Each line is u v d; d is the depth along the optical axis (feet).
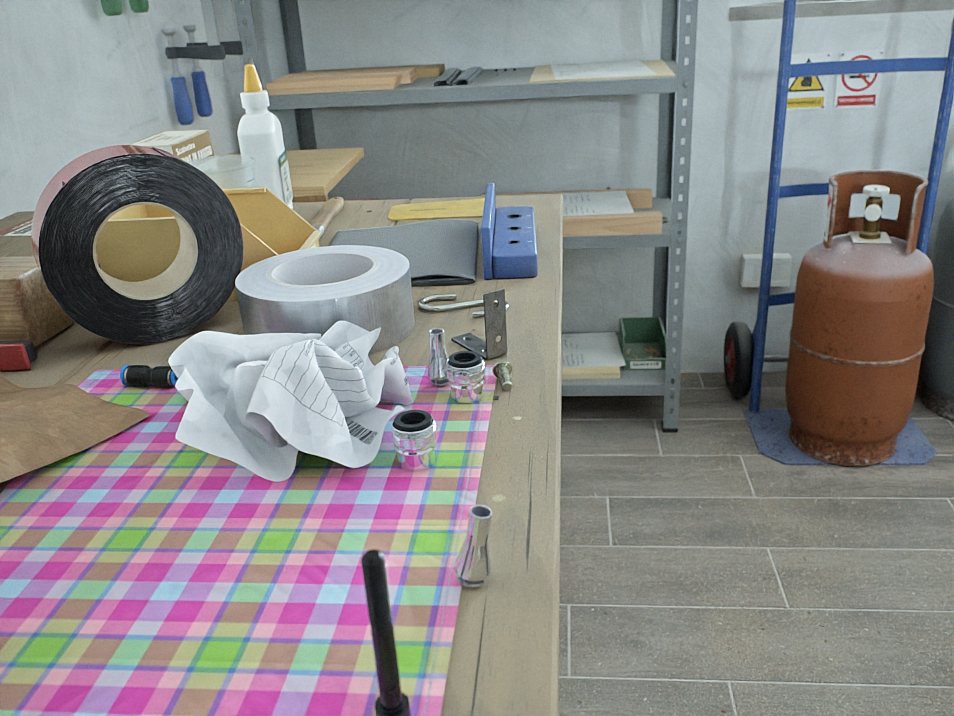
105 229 2.368
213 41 5.060
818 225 7.166
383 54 6.901
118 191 2.008
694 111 6.872
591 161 7.109
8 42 3.744
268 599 1.243
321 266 2.255
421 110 7.060
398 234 2.893
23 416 1.703
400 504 1.448
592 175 7.157
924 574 5.142
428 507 1.435
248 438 1.679
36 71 3.940
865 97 6.702
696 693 4.405
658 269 7.438
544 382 1.852
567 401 7.433
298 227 2.686
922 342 5.905
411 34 6.818
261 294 1.991
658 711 4.313
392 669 0.982
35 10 3.941
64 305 2.029
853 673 4.470
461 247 2.689
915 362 5.912
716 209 7.186
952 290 6.408
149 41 5.001
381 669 0.980
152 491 1.528
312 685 1.087
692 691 4.419
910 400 6.057
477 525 1.198
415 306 2.319
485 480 1.509
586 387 6.757
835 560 5.304
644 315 7.636
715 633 4.789
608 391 6.754
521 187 7.253
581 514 5.895
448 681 1.086
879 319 5.673
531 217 2.809
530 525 1.380
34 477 1.595
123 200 2.020
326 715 1.041
